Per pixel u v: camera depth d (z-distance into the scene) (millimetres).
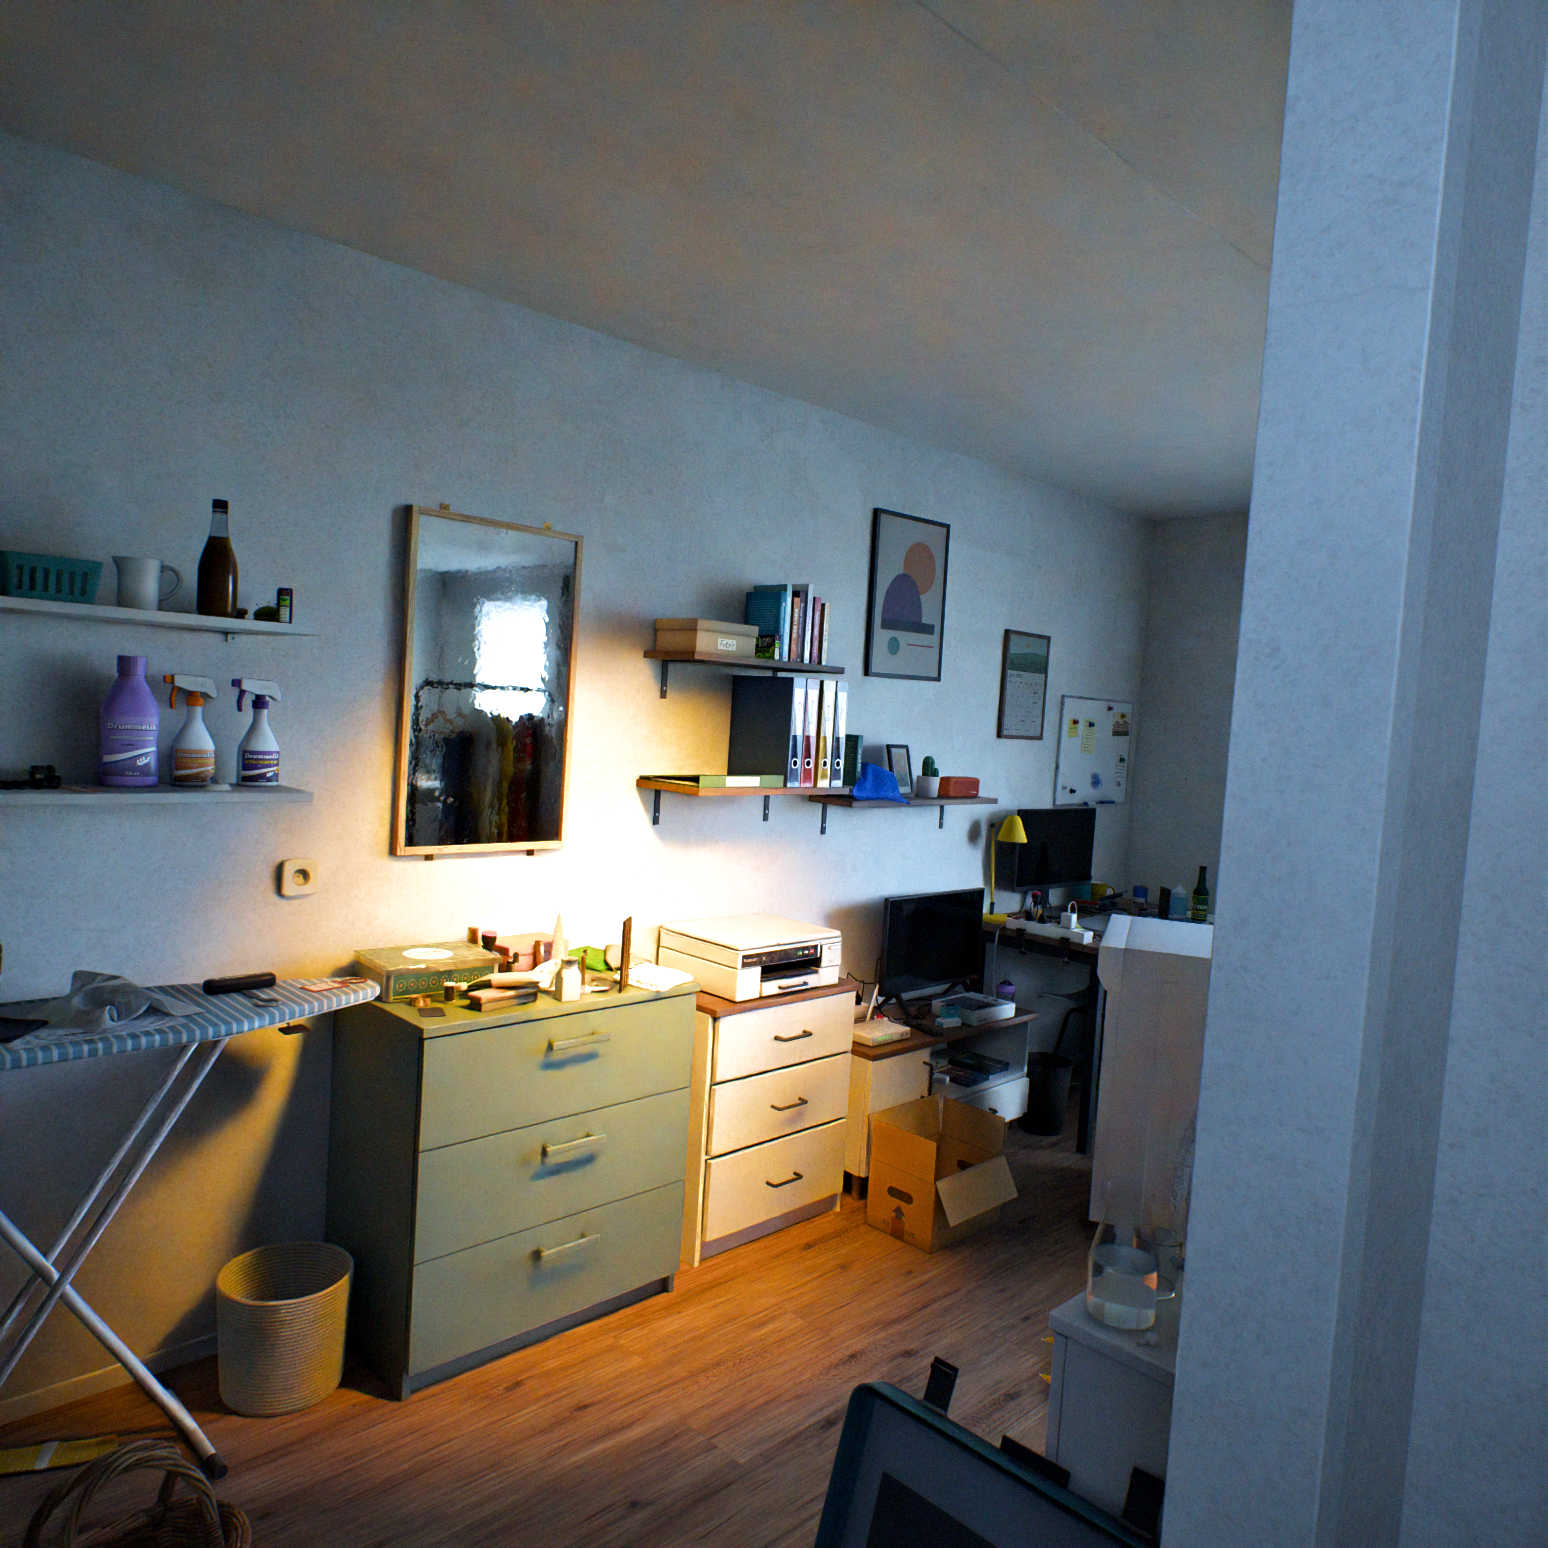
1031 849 4454
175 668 2347
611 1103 2689
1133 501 4759
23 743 2171
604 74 1758
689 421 3233
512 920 2964
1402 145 822
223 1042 2174
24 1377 2264
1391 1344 984
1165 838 5101
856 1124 3464
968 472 4158
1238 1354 901
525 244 2444
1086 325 2718
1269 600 887
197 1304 2487
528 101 1853
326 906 2613
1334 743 852
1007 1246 3276
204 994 2254
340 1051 2606
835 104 1802
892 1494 1596
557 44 1685
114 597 2258
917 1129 3508
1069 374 3104
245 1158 2533
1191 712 5019
